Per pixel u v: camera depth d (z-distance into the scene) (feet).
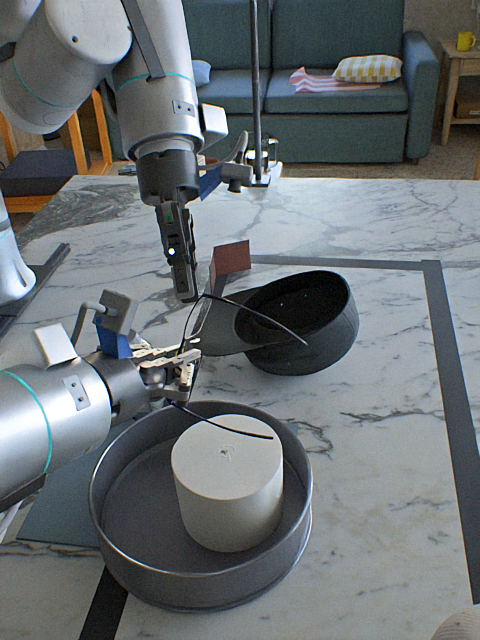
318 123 11.587
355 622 2.164
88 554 2.441
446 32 12.997
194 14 12.605
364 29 12.298
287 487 2.639
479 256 4.207
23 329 3.754
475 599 2.210
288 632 2.146
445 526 2.466
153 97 2.291
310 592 2.264
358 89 11.391
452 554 2.363
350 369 3.294
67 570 2.387
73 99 2.425
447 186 5.190
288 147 11.924
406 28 13.053
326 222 4.746
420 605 2.203
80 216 5.057
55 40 2.128
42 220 5.030
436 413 2.991
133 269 4.294
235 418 2.549
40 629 2.199
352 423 2.963
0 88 2.520
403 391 3.131
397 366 3.295
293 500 2.581
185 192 2.368
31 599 2.295
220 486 2.260
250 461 2.351
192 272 2.454
